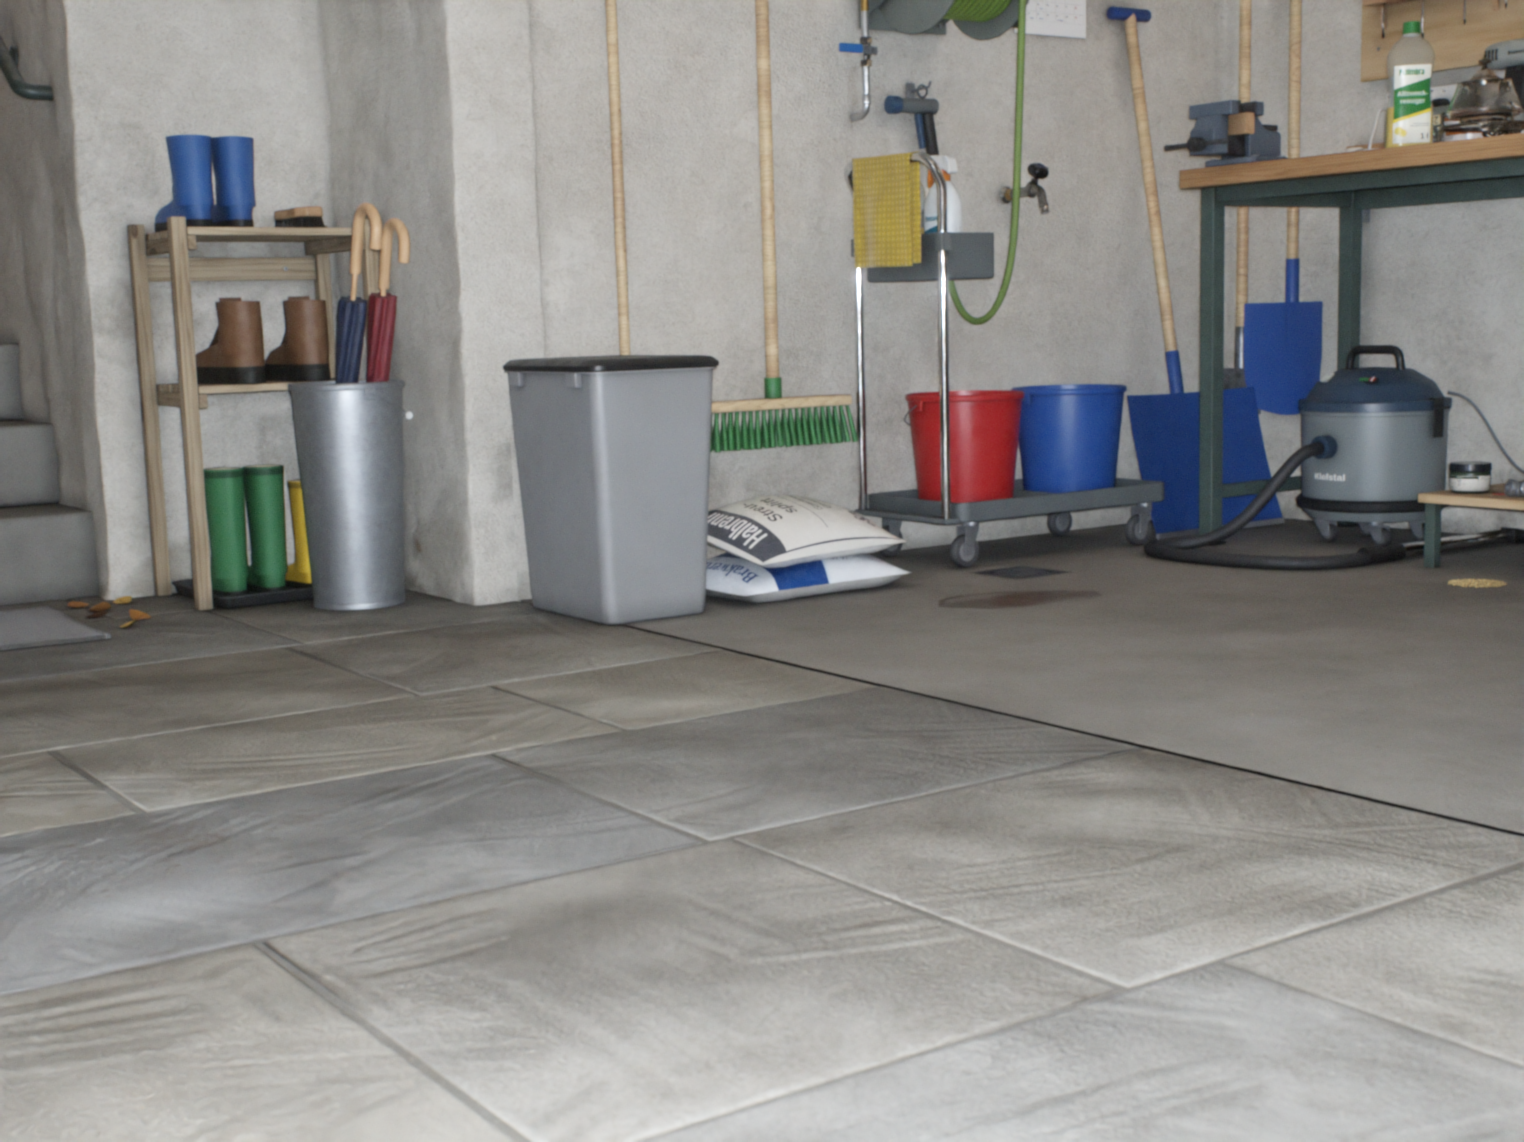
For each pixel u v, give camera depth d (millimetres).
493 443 3821
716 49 4101
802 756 2435
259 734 2662
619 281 3922
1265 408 4892
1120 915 1764
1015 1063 1424
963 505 4126
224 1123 1357
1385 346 4355
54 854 2074
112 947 1755
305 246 4213
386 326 3731
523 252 3818
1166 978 1604
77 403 4124
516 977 1642
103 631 3560
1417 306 4589
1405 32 3934
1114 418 4430
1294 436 4937
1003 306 4648
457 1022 1540
